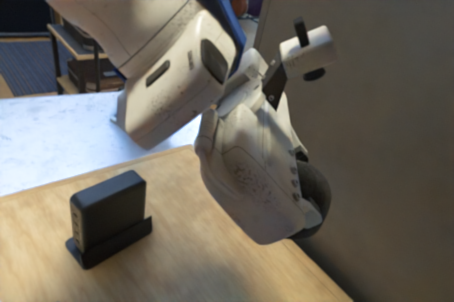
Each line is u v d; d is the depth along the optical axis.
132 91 0.224
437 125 0.363
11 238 0.467
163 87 0.195
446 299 0.405
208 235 0.526
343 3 0.408
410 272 0.429
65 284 0.429
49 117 0.909
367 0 0.386
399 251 0.432
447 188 0.371
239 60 0.236
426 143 0.375
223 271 0.481
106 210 0.430
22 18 2.980
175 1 0.210
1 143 0.798
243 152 0.206
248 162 0.204
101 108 0.989
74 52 1.884
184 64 0.192
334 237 0.507
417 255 0.416
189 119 0.193
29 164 0.759
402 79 0.378
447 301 0.405
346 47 0.418
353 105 0.430
